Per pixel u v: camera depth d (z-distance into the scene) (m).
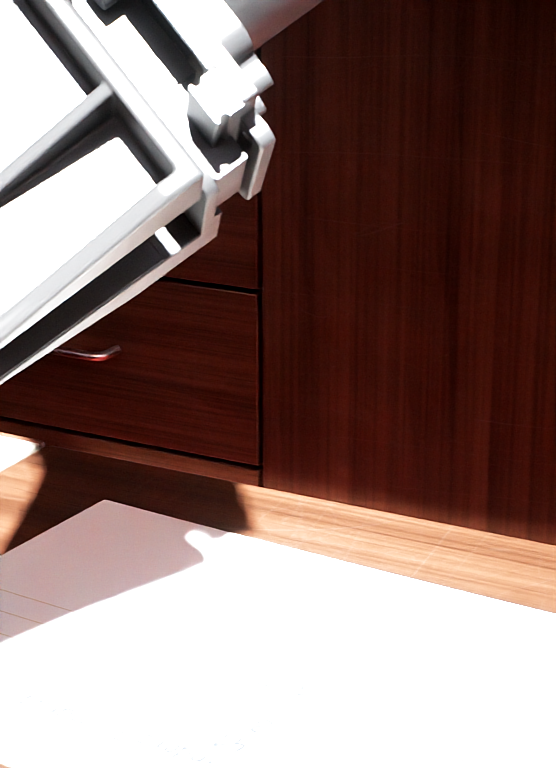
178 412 1.933
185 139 0.357
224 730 0.464
